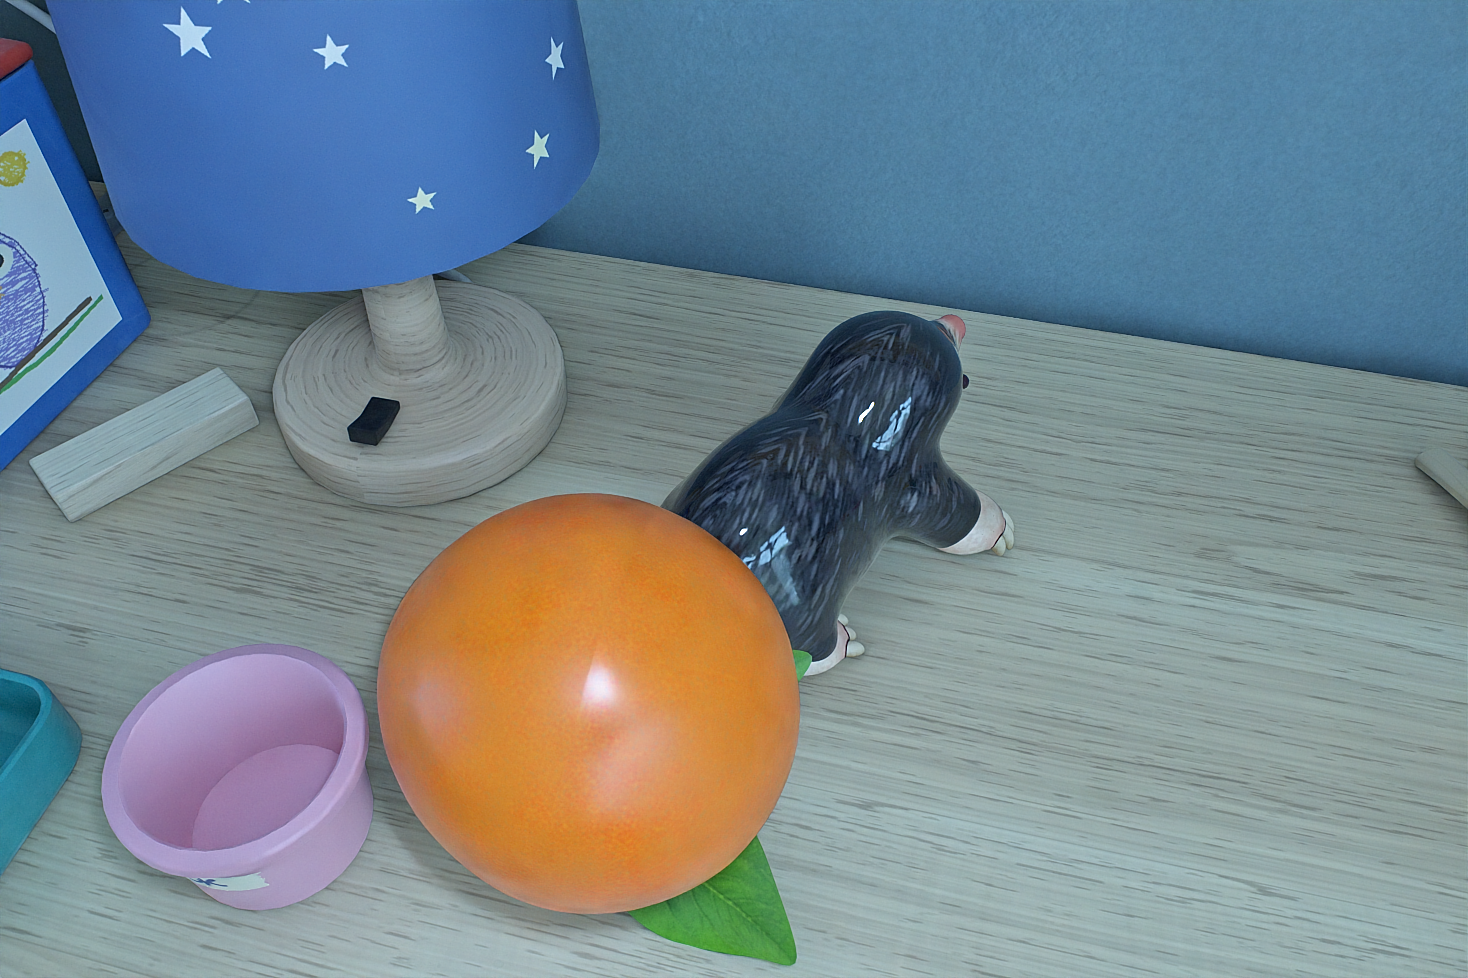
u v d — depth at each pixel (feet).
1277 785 1.109
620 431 1.437
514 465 1.370
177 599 1.254
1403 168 1.394
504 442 1.335
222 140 0.924
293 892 0.996
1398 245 1.468
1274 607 1.256
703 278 1.653
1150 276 1.588
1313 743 1.141
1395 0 1.259
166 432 1.361
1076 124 1.453
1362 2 1.269
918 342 1.161
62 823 1.073
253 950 0.995
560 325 1.578
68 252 1.399
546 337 1.447
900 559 1.300
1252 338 1.621
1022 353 1.545
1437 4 1.252
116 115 0.949
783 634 0.869
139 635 1.221
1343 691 1.183
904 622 1.240
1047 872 1.048
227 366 1.517
